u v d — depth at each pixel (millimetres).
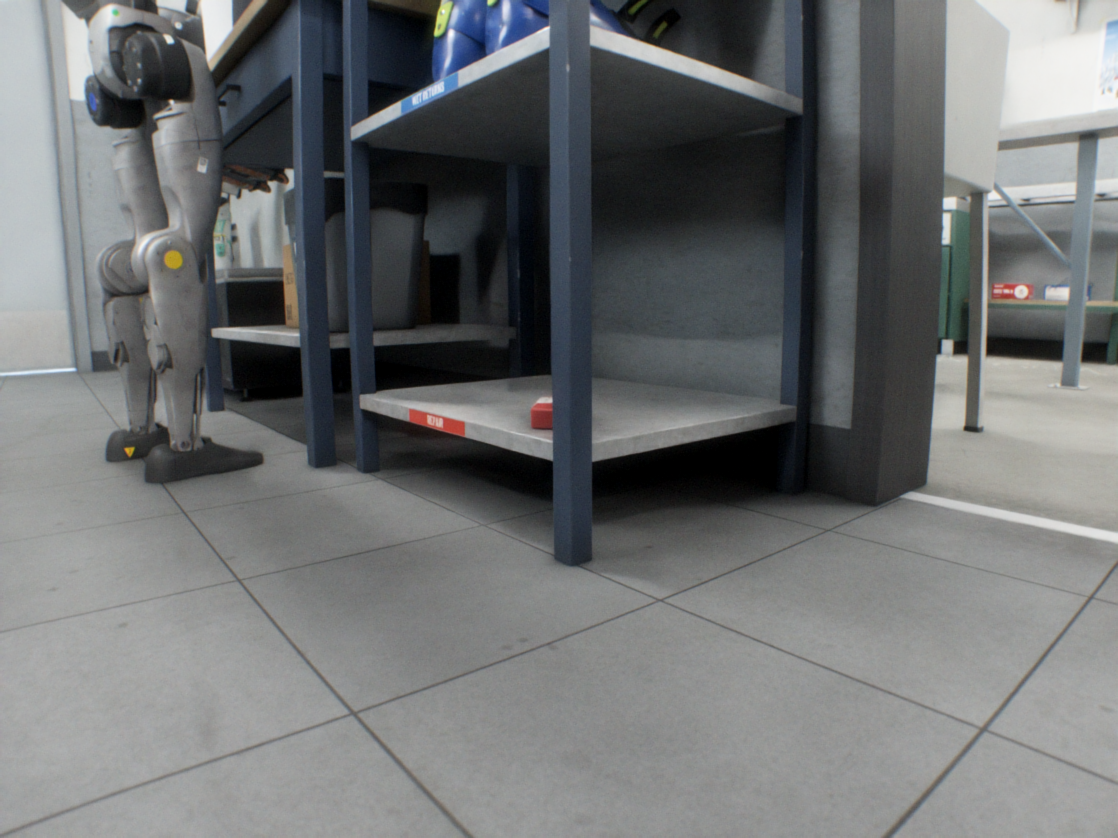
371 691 490
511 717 461
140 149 1159
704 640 569
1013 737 413
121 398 2111
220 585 672
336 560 750
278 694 480
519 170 1350
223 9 1464
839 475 983
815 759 407
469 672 521
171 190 1031
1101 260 3454
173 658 523
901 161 863
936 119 921
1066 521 843
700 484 1064
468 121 952
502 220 1537
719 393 1105
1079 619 570
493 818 362
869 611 611
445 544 805
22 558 726
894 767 393
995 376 2646
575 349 700
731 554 767
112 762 393
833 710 459
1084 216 2163
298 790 379
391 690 492
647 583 691
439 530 855
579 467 724
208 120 1035
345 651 548
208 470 1121
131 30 1009
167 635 561
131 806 356
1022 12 3564
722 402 1008
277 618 604
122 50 1003
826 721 446
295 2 1045
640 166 1203
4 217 2928
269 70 1175
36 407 1932
